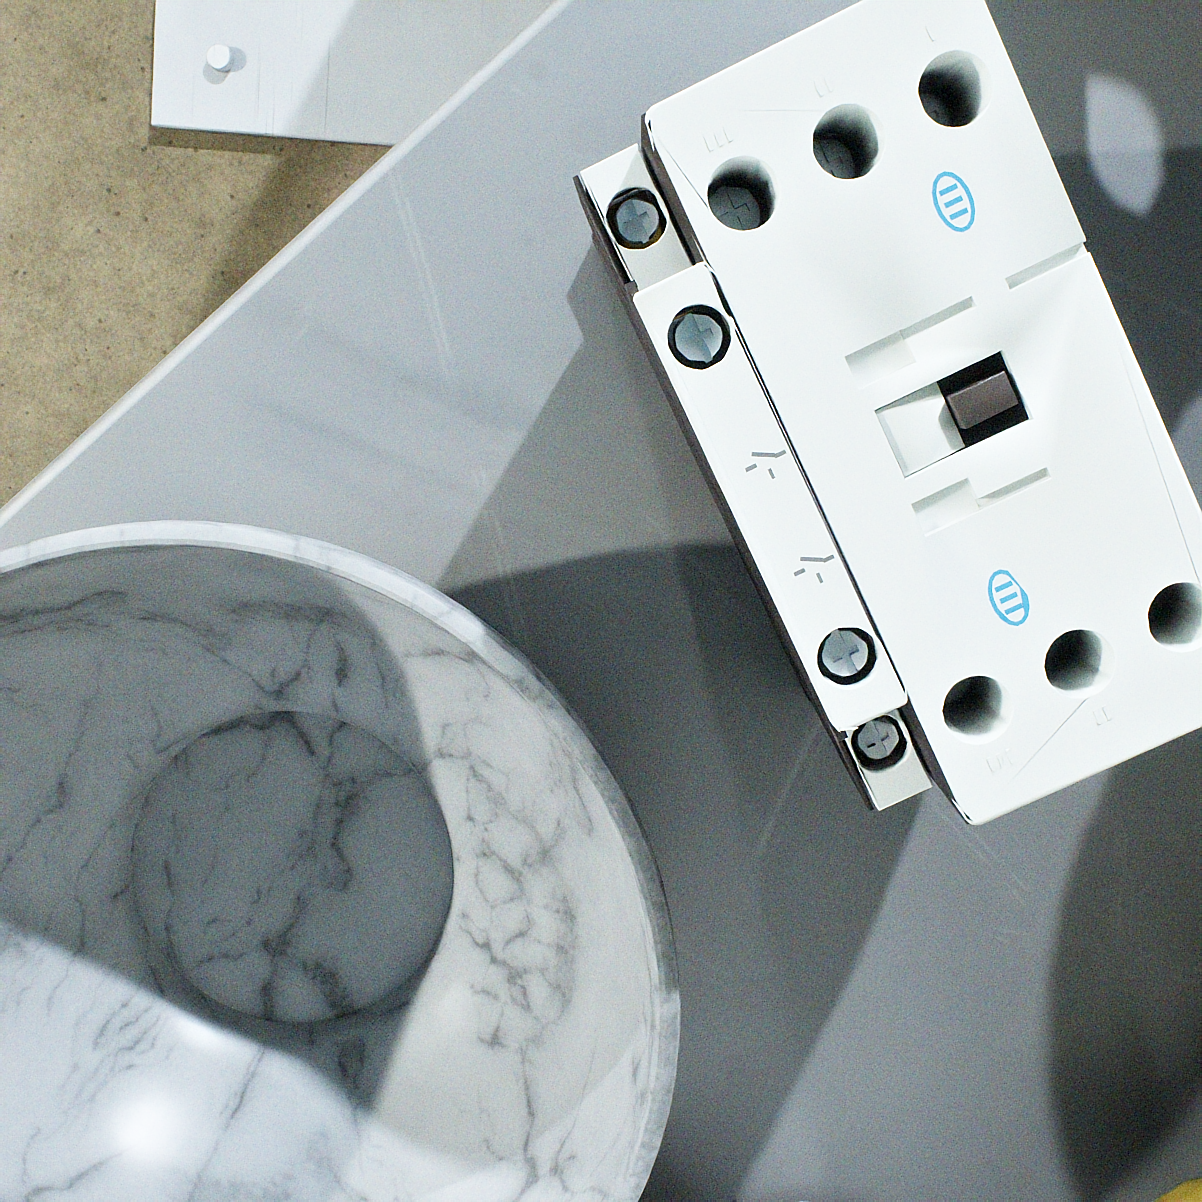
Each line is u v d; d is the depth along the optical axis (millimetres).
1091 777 259
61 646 230
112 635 233
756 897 264
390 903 262
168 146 1106
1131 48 241
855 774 186
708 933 265
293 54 1081
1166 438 159
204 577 222
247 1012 266
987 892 263
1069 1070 267
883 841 262
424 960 264
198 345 253
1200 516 160
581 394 252
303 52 1080
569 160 246
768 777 261
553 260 249
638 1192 203
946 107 172
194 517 257
